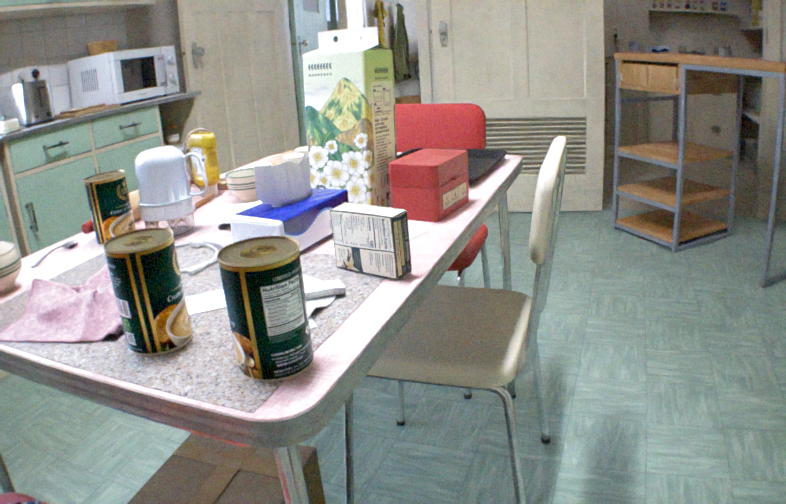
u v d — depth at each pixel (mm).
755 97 4945
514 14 3239
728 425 1528
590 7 3170
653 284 2505
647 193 2979
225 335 664
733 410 1591
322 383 561
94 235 1096
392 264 785
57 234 2256
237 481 1119
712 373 1795
